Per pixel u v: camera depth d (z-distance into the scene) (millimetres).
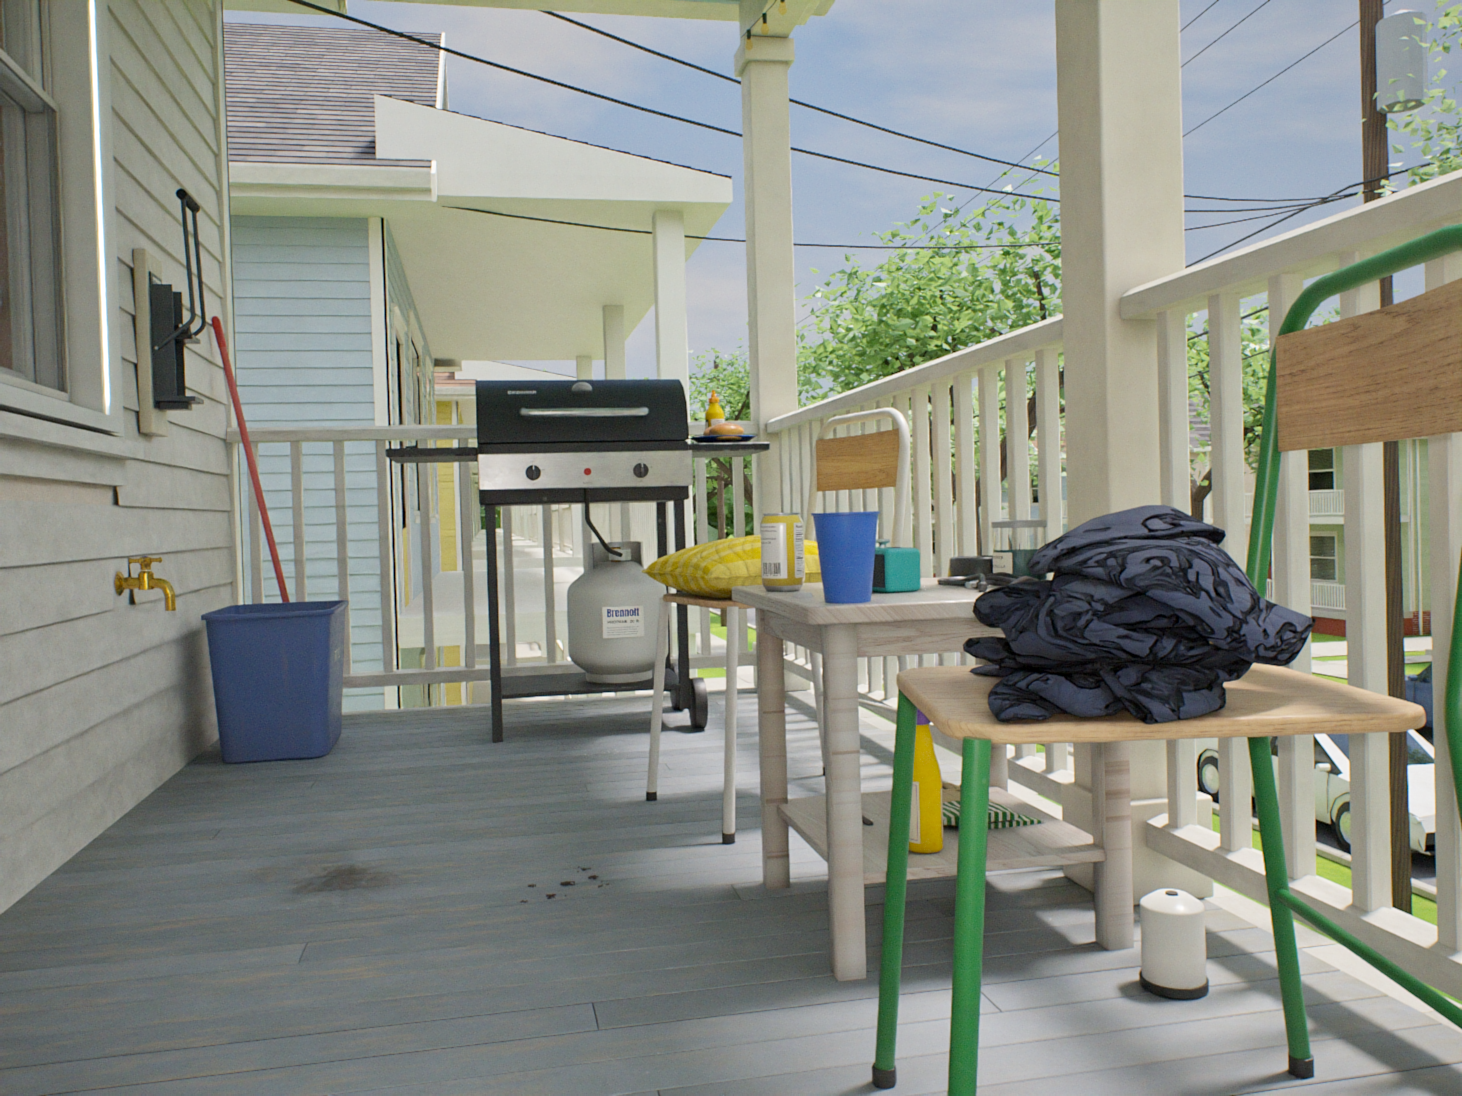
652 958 1636
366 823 2426
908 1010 1441
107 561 2549
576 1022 1435
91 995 1564
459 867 2096
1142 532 1069
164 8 3171
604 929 1758
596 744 3205
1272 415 1218
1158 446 1804
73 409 2226
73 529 2325
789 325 4054
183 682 3132
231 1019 1474
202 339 3455
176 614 3070
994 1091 1235
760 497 4060
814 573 2300
